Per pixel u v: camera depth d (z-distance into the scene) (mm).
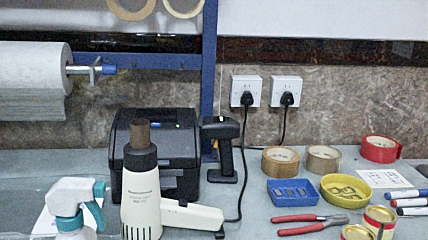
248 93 1032
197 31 1033
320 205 865
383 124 1198
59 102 1044
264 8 1031
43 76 797
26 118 1050
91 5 974
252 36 1029
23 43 814
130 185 660
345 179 950
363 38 1075
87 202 450
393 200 868
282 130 1162
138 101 1070
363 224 768
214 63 971
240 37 1024
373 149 1070
